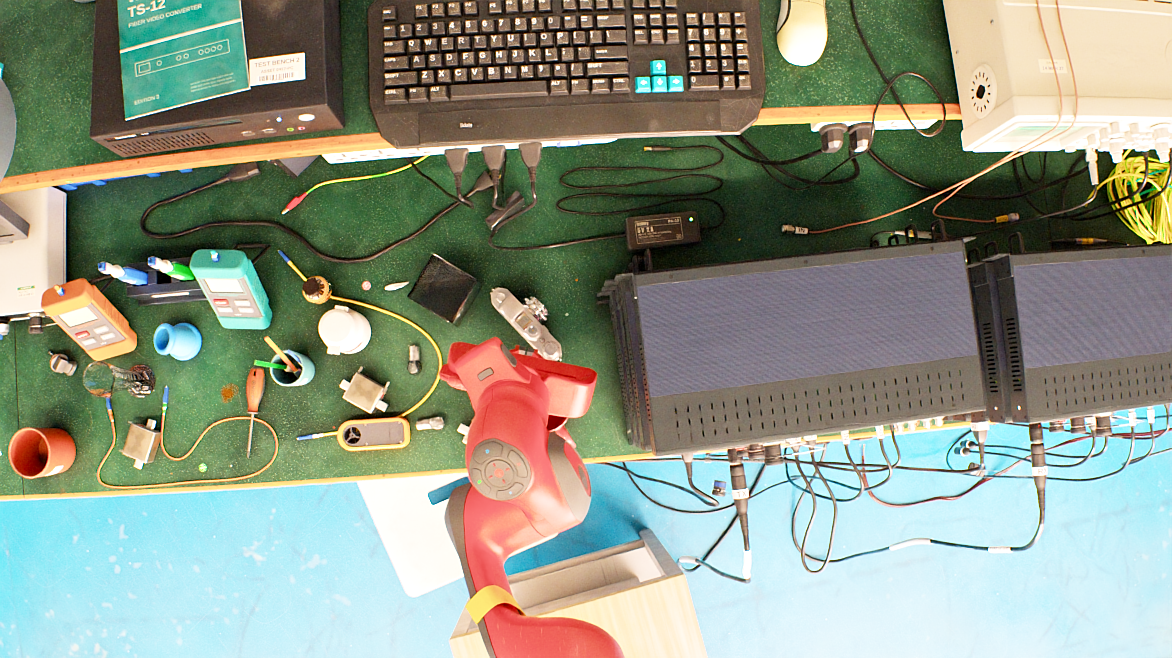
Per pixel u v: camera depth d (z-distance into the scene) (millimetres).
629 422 1250
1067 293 1091
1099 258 1098
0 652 1900
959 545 1551
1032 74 880
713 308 1055
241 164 1311
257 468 1302
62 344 1291
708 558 2037
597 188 1362
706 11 974
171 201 1312
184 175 1322
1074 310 1091
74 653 1917
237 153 953
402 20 949
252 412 1286
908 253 1076
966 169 1409
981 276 1164
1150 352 1095
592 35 956
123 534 1946
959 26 979
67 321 1187
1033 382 1080
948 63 1016
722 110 979
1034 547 2093
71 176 937
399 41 941
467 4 946
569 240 1356
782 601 2042
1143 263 1103
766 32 1002
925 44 1015
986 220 1405
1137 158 1379
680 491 2043
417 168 1311
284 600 1965
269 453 1305
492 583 939
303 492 1984
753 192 1381
